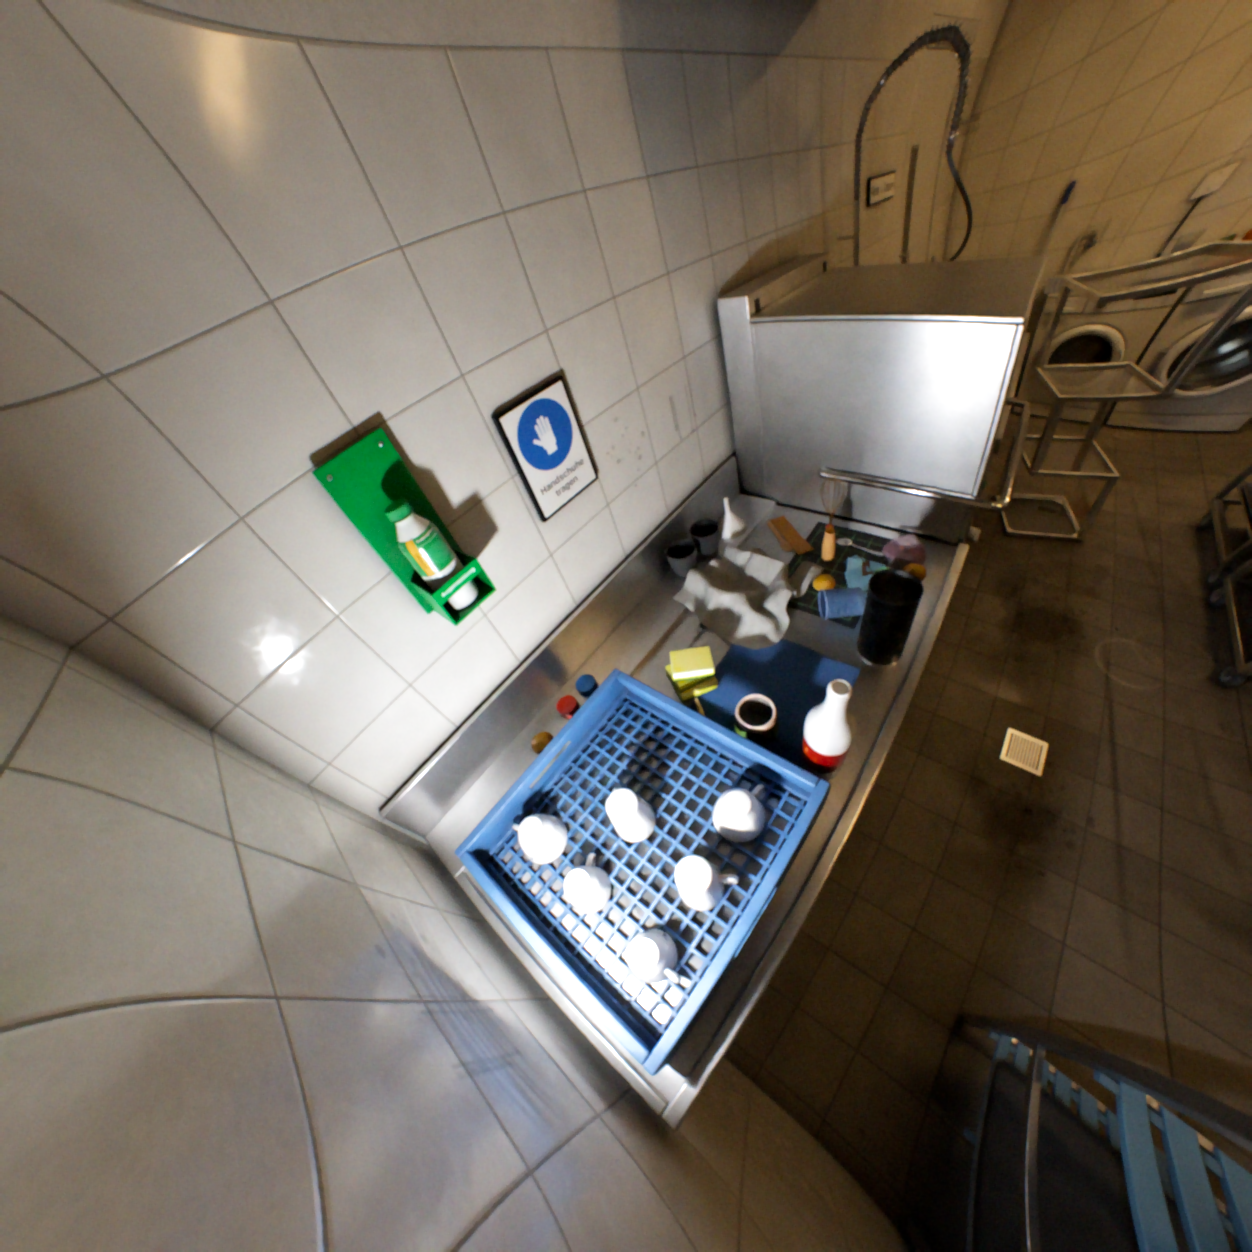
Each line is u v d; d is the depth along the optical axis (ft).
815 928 4.170
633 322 2.873
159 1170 0.577
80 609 1.309
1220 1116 1.471
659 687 3.342
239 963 0.924
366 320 1.721
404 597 2.363
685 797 2.715
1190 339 6.463
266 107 1.222
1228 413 6.815
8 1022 0.589
